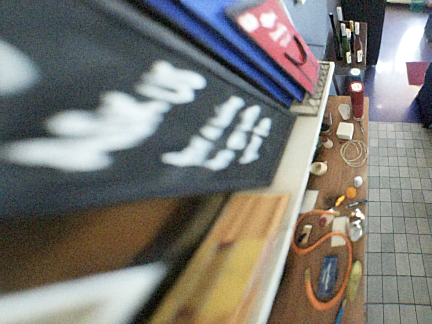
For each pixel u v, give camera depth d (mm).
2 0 177
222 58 320
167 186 231
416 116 2071
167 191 231
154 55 234
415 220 1378
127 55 217
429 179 1591
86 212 223
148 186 219
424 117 1899
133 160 212
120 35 216
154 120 226
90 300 139
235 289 273
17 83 174
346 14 1829
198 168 262
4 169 168
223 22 307
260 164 366
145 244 268
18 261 202
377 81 2435
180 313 264
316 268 553
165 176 232
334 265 547
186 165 250
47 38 186
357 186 675
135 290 147
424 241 1303
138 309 280
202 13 280
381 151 1733
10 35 176
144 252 269
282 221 353
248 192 385
